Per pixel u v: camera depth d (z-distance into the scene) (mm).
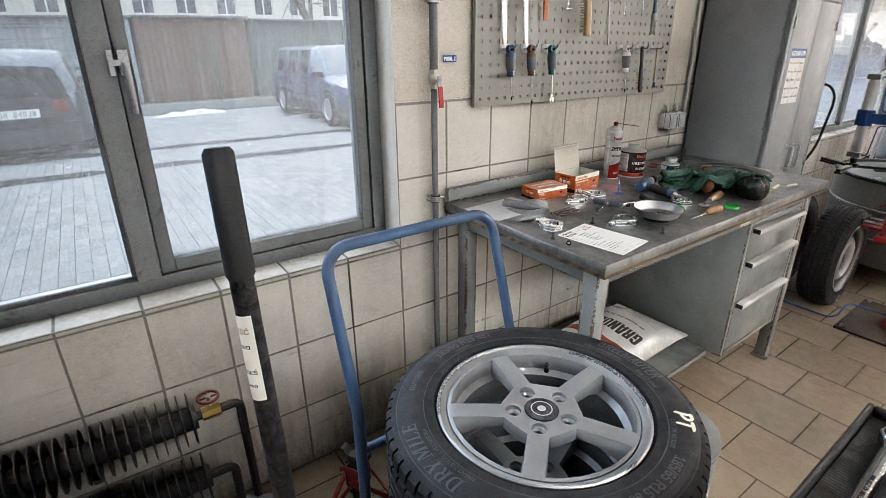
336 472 1755
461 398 1062
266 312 1525
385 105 1616
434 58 1537
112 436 1275
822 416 1995
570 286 2412
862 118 2818
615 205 1703
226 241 630
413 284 1833
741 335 2113
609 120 2211
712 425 1376
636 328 2014
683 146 2637
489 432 1170
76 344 1243
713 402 2088
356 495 1525
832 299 2796
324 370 1716
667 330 2062
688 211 1669
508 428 954
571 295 2439
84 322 1251
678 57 2379
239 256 639
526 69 1813
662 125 2421
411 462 839
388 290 1774
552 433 917
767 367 2312
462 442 890
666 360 1991
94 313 1294
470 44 1668
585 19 1837
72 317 1274
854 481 651
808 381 2209
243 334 672
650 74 2251
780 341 2517
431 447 859
